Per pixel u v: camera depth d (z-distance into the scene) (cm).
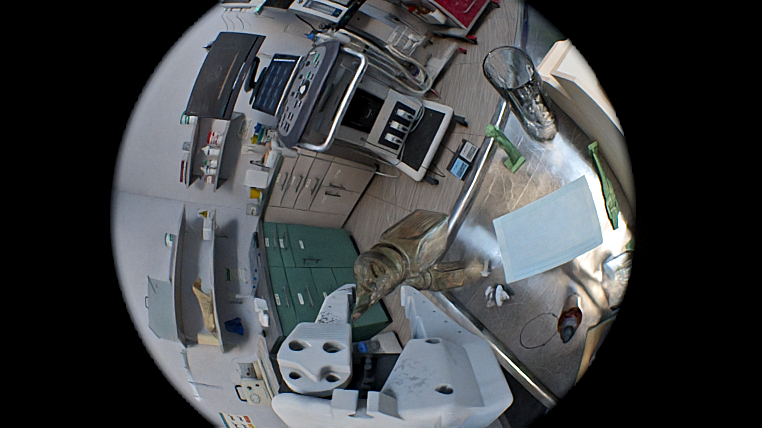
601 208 17.0
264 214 176.4
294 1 73.2
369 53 158.4
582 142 19.3
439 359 5.0
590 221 18.5
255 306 139.0
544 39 19.6
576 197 20.8
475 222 34.6
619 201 13.6
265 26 104.7
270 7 71.2
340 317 9.3
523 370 21.4
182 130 128.8
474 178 33.9
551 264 23.2
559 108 22.0
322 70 79.0
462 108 136.1
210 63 72.2
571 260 20.8
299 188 174.0
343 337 6.1
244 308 146.3
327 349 5.8
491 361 5.3
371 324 148.1
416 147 139.7
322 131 120.1
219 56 73.0
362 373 5.6
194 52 84.0
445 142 146.7
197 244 156.3
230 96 92.4
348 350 5.5
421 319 9.1
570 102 16.4
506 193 30.6
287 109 99.3
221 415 61.5
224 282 150.9
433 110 130.5
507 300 28.1
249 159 185.4
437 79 154.1
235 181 193.3
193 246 152.1
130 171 104.4
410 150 143.6
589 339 13.2
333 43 76.1
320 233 189.5
